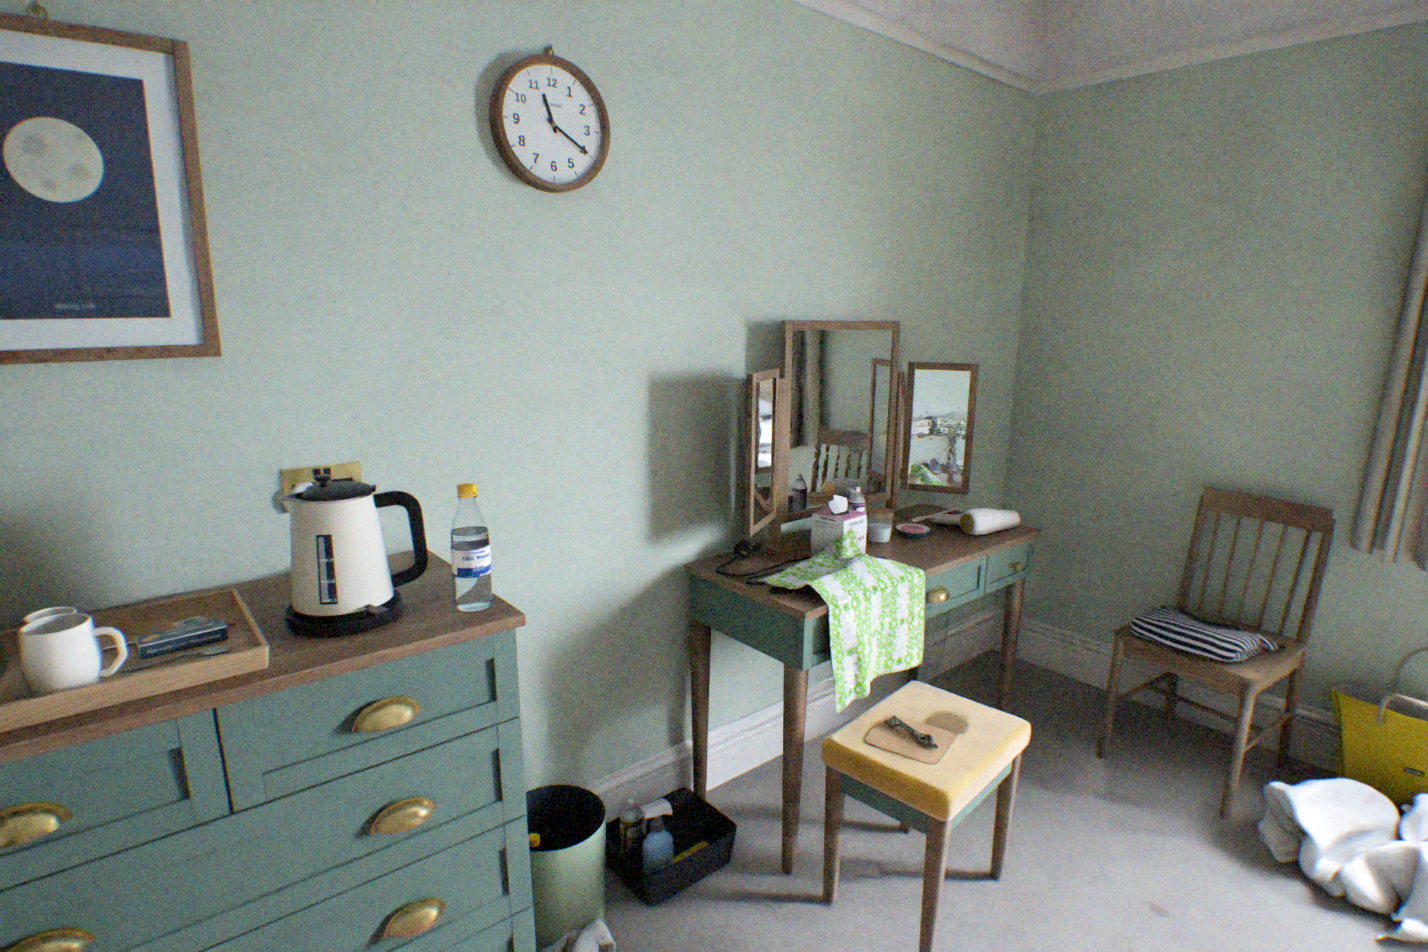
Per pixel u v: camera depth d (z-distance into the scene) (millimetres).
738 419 2175
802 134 2143
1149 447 2743
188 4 1222
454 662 1224
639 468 1983
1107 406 2840
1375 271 2175
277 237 1370
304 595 1178
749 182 2051
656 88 1818
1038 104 2877
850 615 1854
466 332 1628
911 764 1682
